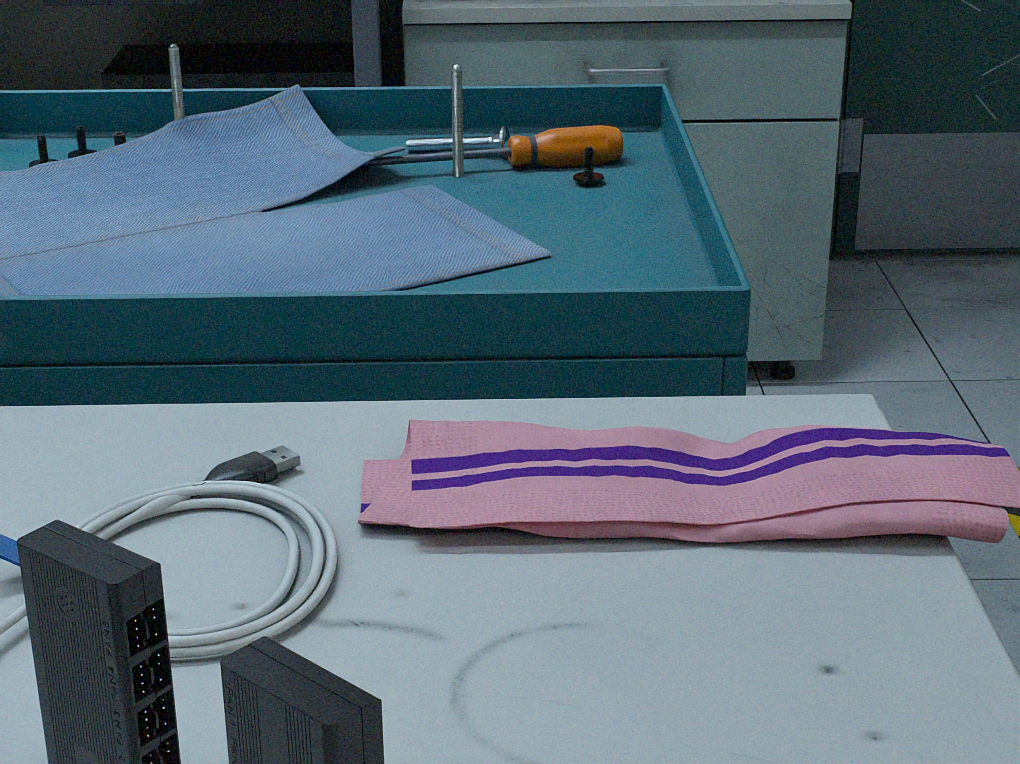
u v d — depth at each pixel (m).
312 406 0.716
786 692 0.525
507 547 0.607
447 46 2.413
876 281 3.074
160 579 0.438
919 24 2.999
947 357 2.760
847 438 0.653
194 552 0.605
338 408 0.714
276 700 0.381
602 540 0.611
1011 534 2.232
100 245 0.939
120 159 1.076
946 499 0.612
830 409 0.710
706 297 0.798
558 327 0.803
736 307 0.801
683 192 1.023
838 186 3.126
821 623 0.561
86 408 0.715
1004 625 2.033
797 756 0.496
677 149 1.055
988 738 0.503
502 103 1.142
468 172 1.067
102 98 1.134
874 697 0.522
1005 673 0.534
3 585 0.585
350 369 0.809
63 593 0.439
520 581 0.586
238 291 0.874
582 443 0.658
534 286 0.886
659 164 1.080
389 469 0.660
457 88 1.035
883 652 0.545
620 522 0.608
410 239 0.946
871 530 0.603
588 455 0.650
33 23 2.964
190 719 0.514
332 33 2.983
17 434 0.693
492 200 1.016
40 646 0.455
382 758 0.387
